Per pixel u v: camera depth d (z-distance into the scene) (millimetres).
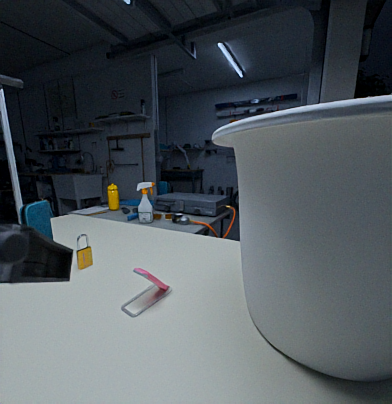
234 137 325
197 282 522
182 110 5278
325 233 234
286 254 268
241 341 348
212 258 655
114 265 611
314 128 211
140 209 1170
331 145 208
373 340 247
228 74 4077
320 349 274
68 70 3380
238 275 555
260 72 3990
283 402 259
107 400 262
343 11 1638
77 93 3467
